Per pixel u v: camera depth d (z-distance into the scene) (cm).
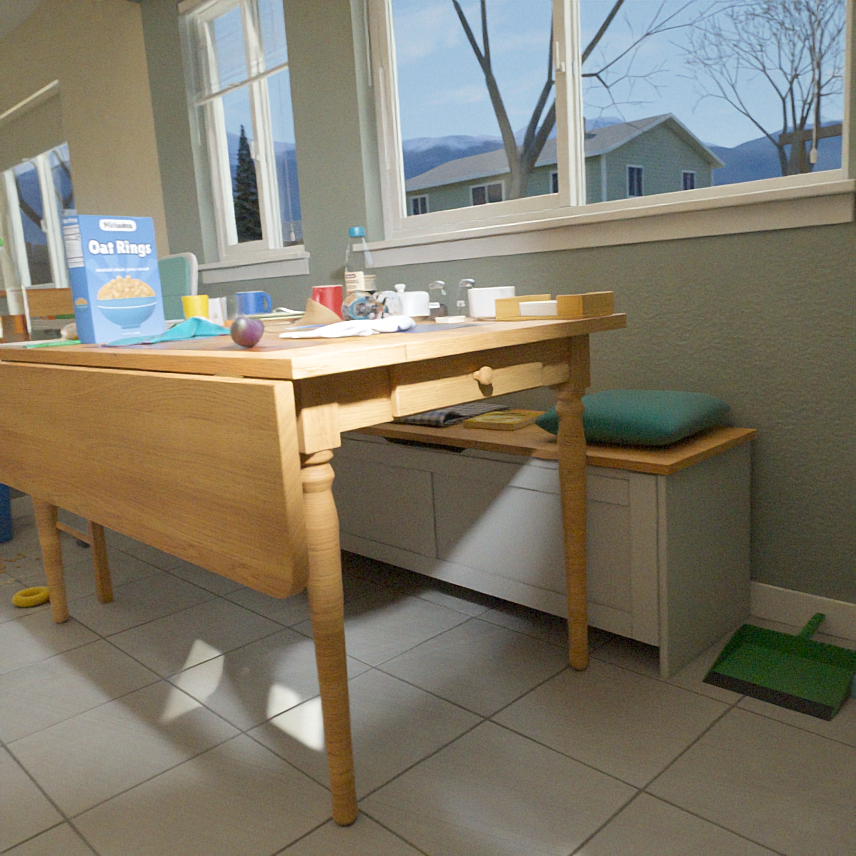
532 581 183.9
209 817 128.5
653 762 135.2
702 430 181.3
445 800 128.8
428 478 202.8
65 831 127.5
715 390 187.2
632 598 163.9
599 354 208.6
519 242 219.8
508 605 204.3
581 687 161.3
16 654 194.6
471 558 197.3
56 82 429.5
